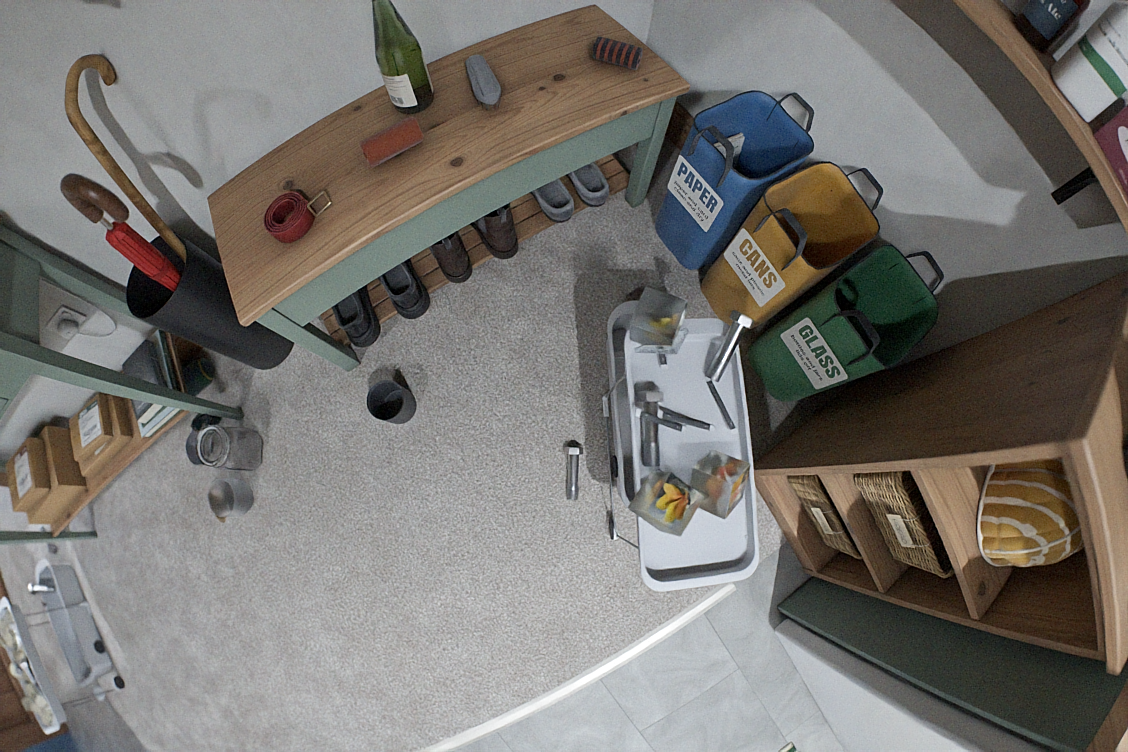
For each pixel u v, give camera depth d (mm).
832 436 813
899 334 821
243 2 446
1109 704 151
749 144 952
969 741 307
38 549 939
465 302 1135
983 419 407
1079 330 335
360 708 921
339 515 1024
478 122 719
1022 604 381
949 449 421
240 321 643
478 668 956
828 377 826
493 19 774
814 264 996
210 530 1003
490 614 985
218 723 877
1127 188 204
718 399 745
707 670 956
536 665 960
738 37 788
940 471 478
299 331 807
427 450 1060
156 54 413
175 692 886
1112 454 211
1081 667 230
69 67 302
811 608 874
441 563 1007
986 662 385
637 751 910
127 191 488
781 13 649
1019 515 388
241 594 971
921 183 626
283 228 639
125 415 846
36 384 684
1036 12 209
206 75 516
